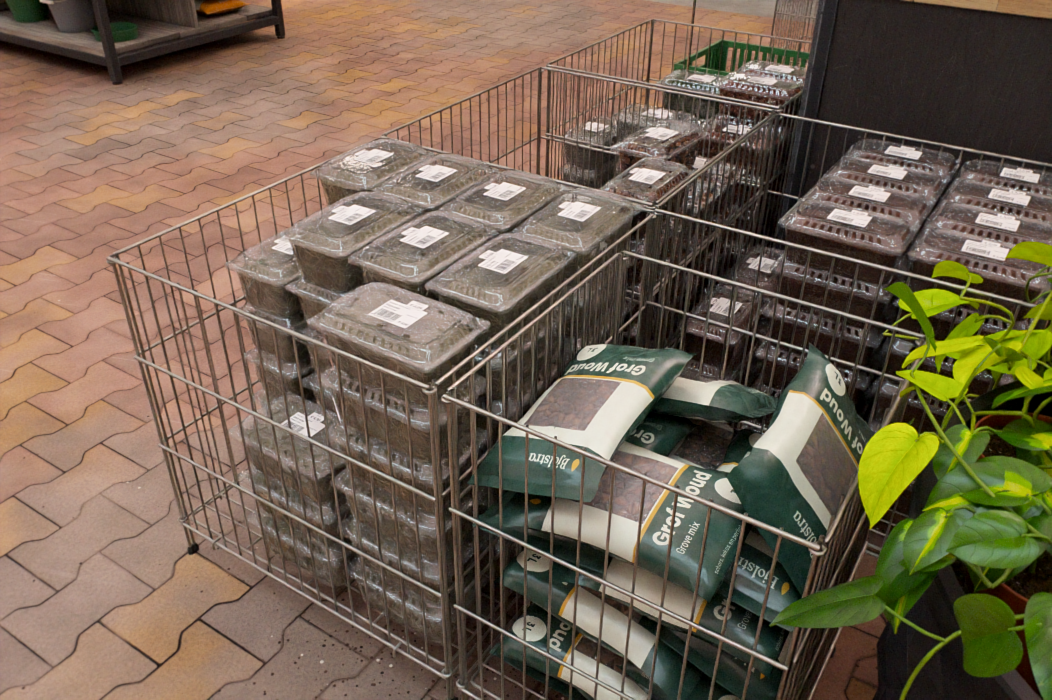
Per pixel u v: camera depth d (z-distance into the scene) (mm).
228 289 2515
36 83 4162
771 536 1011
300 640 1500
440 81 4227
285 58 4550
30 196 3055
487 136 3590
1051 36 1655
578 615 1163
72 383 2123
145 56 4224
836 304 1515
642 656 1126
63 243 2752
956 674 794
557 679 1303
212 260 2663
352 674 1444
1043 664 626
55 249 2717
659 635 1121
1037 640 635
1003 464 798
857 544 1261
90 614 1542
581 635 1265
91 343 2272
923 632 733
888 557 790
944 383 892
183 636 1504
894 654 937
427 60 4535
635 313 1548
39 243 2751
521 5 5633
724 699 1141
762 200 2015
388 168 1620
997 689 720
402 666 1458
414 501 1185
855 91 1892
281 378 1226
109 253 2697
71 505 1771
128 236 2797
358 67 4419
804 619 757
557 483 1061
